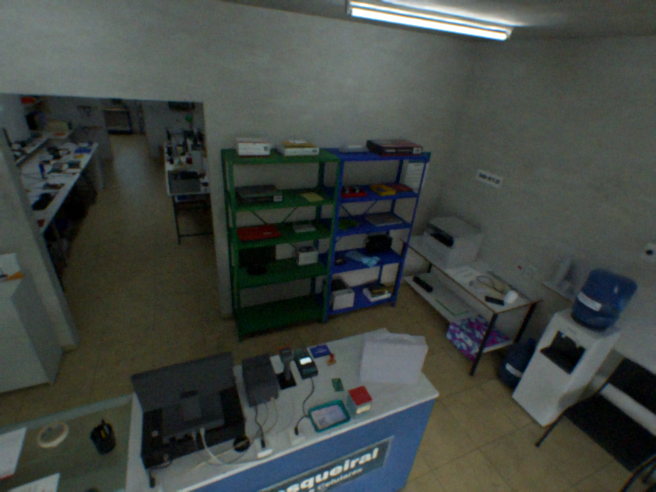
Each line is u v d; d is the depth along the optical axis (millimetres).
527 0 1536
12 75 2088
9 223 2438
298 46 2649
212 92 2560
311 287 3877
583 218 2617
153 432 1415
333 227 3119
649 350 2345
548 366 2644
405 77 3132
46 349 2728
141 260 4473
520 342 3265
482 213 3480
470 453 2527
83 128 7684
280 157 2681
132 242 4870
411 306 4067
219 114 2650
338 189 2948
